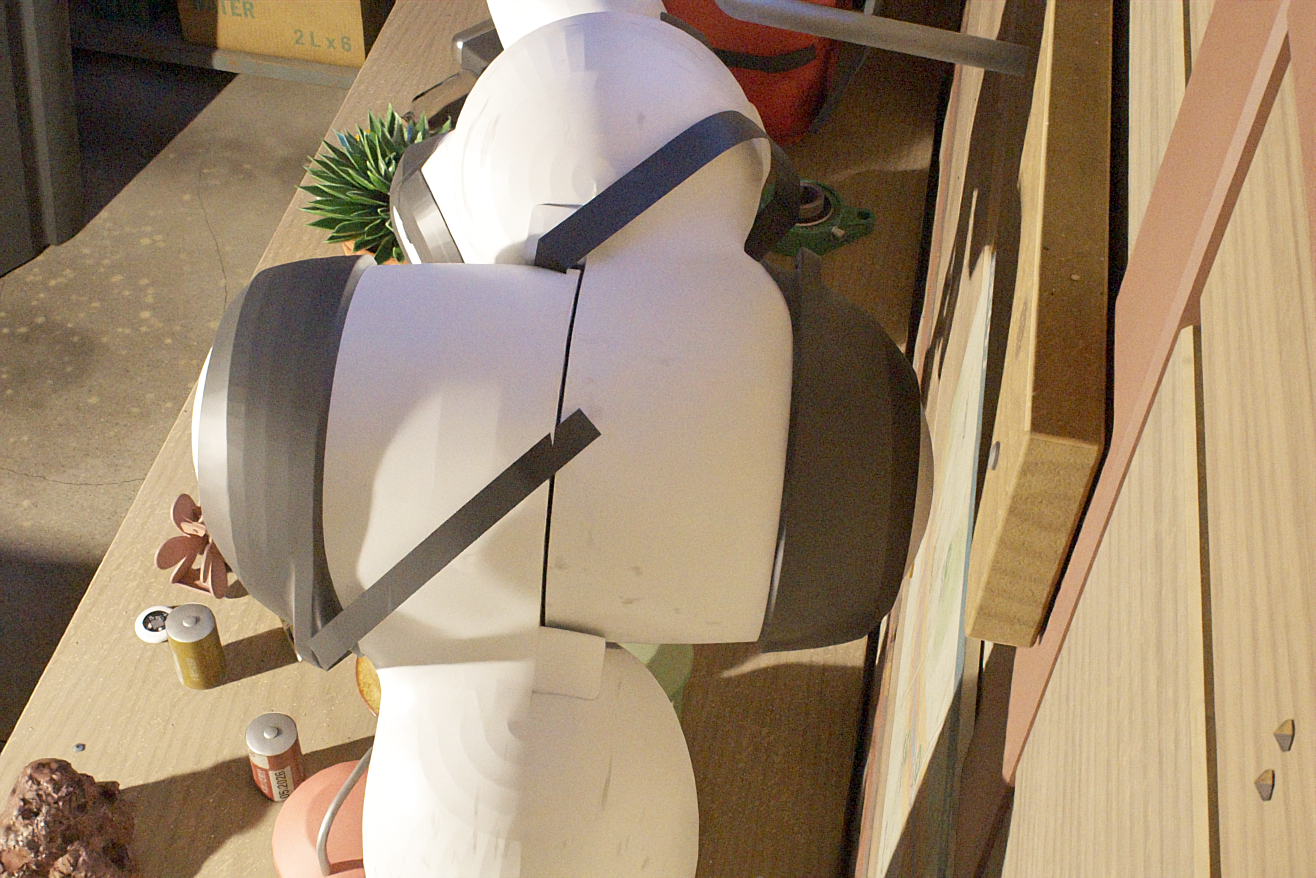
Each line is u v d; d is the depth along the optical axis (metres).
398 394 0.474
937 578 0.790
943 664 0.690
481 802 0.483
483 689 0.496
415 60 1.776
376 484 0.475
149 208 2.823
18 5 2.386
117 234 2.777
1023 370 0.424
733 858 1.175
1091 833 0.360
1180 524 0.326
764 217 0.632
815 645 0.511
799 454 0.474
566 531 0.476
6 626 2.252
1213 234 0.339
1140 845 0.313
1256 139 0.321
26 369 2.565
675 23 0.885
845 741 1.243
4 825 1.107
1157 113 0.434
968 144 1.238
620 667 0.513
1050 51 0.506
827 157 1.699
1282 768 0.241
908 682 0.855
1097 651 0.389
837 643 0.514
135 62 3.089
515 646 0.497
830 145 1.712
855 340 0.498
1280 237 0.293
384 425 0.473
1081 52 0.506
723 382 0.480
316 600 0.492
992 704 0.533
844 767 1.228
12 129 2.509
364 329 0.483
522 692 0.495
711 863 1.172
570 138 0.523
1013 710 0.485
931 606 0.796
